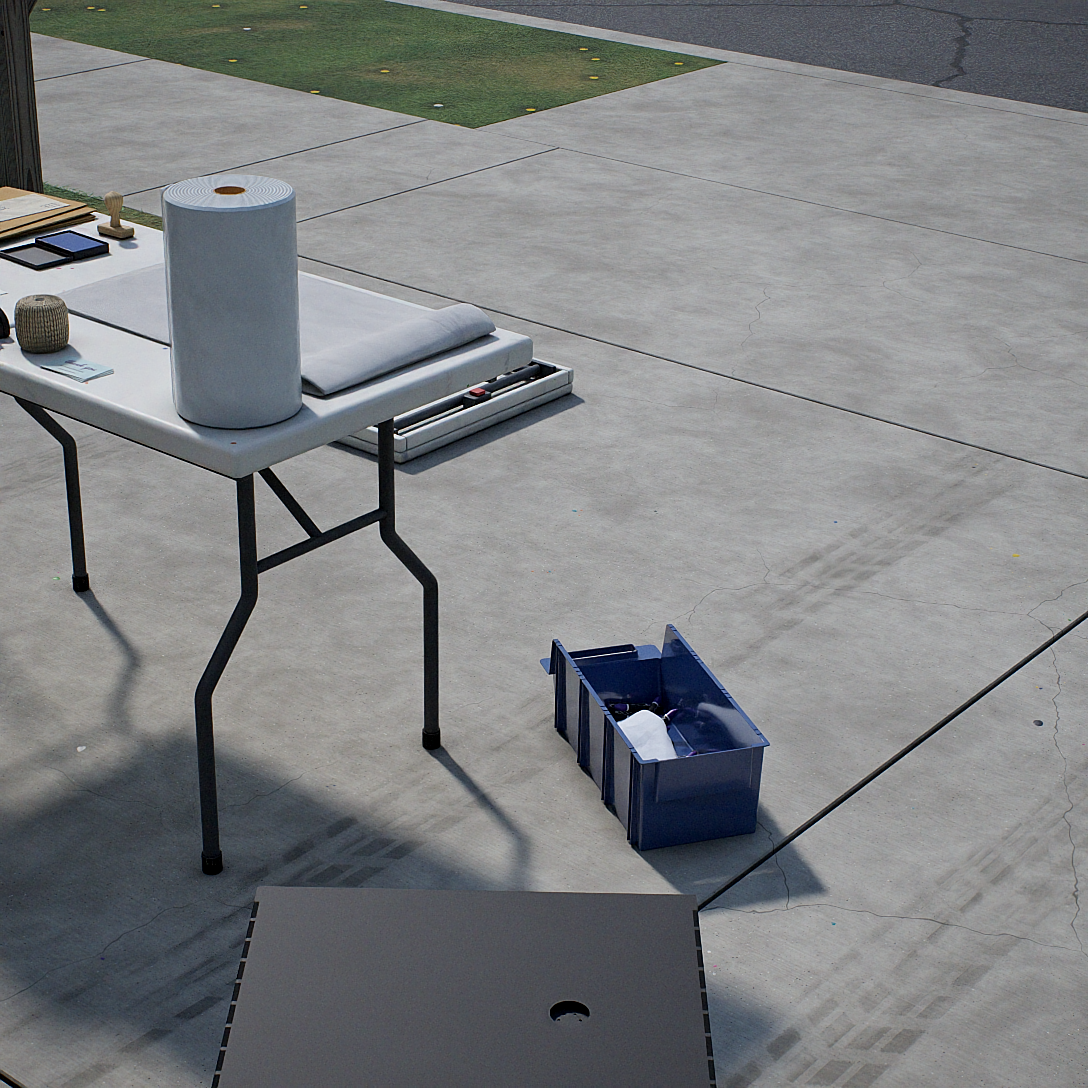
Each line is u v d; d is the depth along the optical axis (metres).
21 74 5.756
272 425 2.766
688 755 3.415
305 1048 1.860
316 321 3.138
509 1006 1.921
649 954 1.998
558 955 1.994
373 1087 1.814
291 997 1.927
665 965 1.983
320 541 3.096
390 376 2.944
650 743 3.404
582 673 3.550
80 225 3.597
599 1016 1.910
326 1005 1.917
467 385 3.020
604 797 3.304
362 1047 1.863
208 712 3.003
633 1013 1.915
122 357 2.995
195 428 2.751
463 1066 1.842
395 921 2.039
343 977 1.956
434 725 3.445
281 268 2.691
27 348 2.999
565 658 3.443
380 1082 1.820
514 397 4.819
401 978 1.956
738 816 3.223
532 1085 1.820
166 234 2.695
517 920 2.045
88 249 3.422
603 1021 1.903
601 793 3.317
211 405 2.735
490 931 2.027
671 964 1.984
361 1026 1.890
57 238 3.476
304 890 2.084
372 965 1.974
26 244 3.459
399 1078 1.826
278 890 2.083
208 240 2.639
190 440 2.737
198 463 2.743
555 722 3.526
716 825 3.217
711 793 3.175
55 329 2.990
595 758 3.353
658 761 3.121
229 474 2.708
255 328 2.695
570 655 3.579
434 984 1.949
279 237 2.672
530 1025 1.896
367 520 3.167
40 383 2.912
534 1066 1.844
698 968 1.979
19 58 5.736
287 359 2.749
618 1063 1.850
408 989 1.941
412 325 3.035
